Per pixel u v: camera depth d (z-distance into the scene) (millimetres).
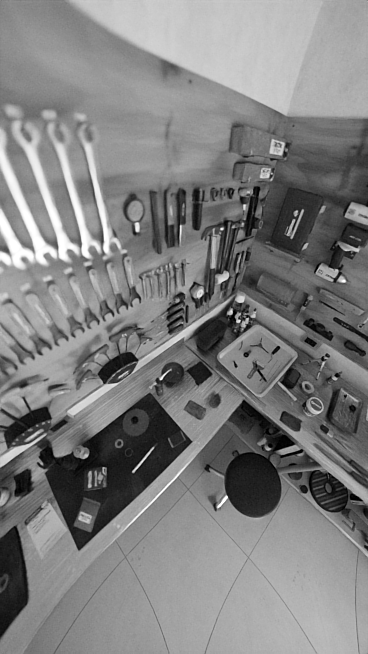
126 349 742
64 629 824
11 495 610
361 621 888
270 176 718
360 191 611
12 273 351
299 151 681
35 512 585
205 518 1182
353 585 953
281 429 877
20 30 202
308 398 973
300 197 739
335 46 491
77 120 279
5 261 309
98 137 300
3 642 428
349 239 673
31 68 217
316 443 814
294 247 870
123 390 963
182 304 863
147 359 950
